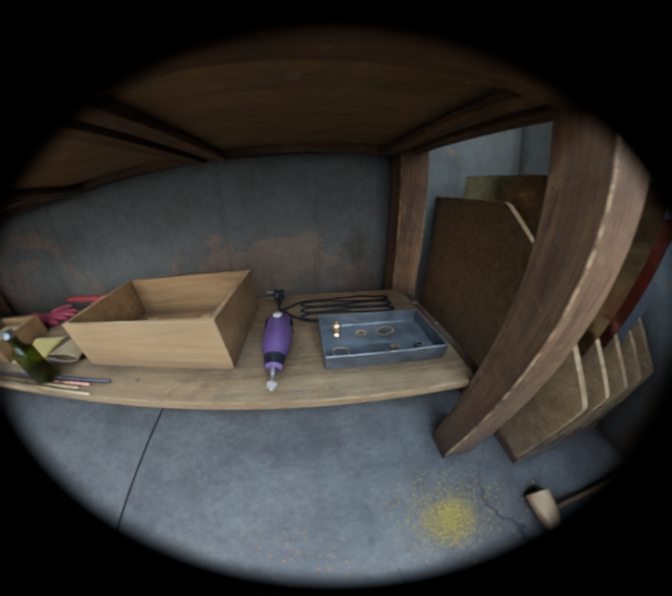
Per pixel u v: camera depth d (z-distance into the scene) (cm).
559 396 28.0
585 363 28.8
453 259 58.3
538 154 46.5
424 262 73.2
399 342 43.1
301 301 59.5
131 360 35.1
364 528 26.5
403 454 41.1
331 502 31.7
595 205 12.2
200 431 45.8
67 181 32.8
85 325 29.9
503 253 40.3
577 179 12.8
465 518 25.9
